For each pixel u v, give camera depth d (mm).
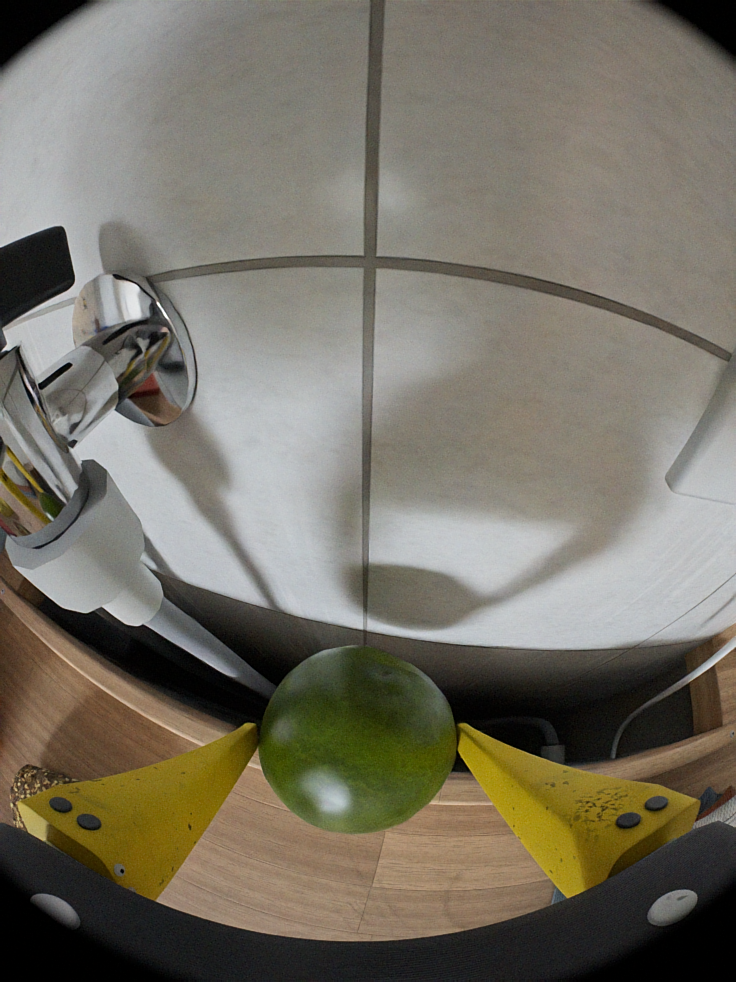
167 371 78
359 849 96
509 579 124
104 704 135
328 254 57
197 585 207
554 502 91
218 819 100
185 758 52
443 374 71
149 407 89
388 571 135
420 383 74
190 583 208
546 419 73
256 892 65
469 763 75
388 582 142
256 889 67
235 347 75
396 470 94
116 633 865
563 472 83
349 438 89
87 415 60
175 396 84
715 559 95
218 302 67
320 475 101
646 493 81
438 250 53
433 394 75
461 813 111
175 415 89
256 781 122
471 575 126
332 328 68
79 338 73
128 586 79
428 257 54
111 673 131
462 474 90
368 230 52
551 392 68
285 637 248
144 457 115
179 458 110
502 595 135
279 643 270
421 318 63
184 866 68
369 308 64
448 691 308
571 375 64
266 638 267
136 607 83
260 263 59
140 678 289
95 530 59
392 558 127
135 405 90
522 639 170
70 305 69
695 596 117
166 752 124
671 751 92
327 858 90
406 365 71
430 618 163
